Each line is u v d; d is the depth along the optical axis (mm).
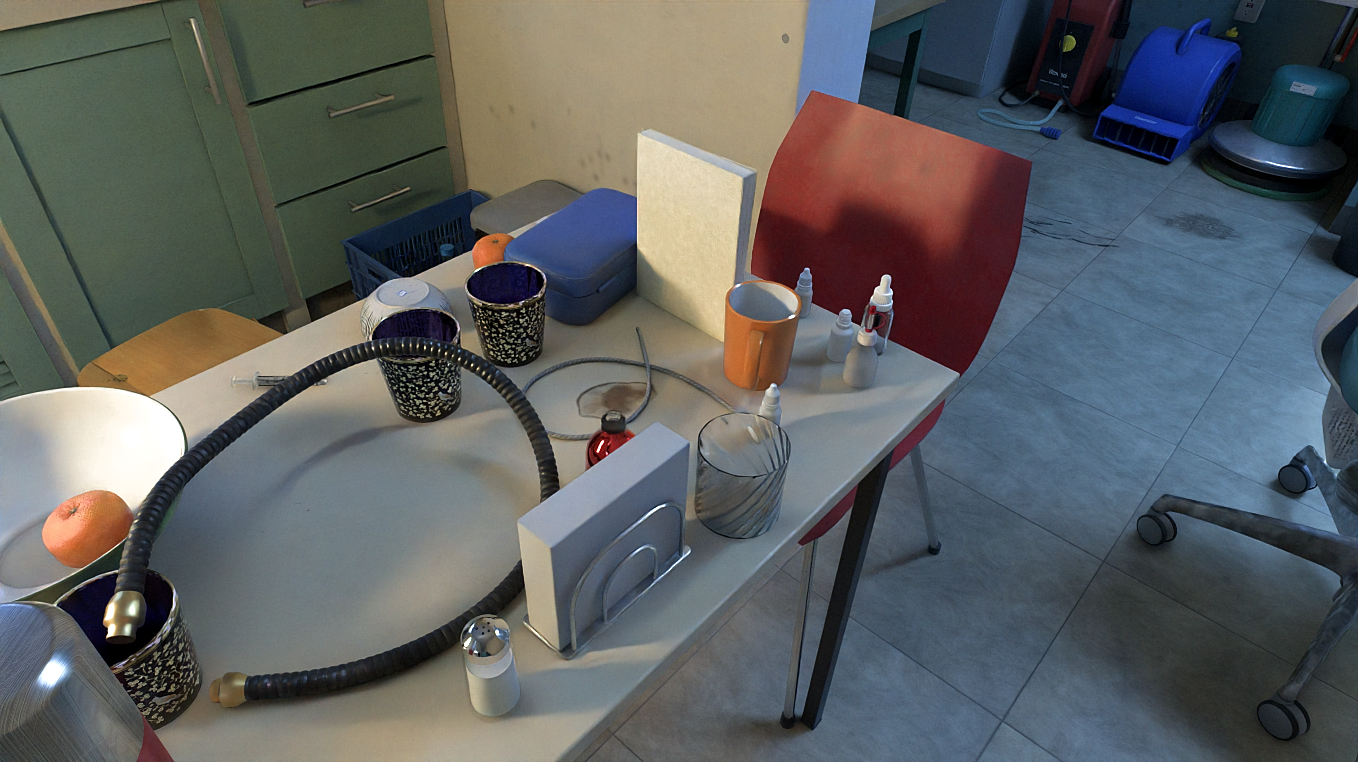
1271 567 1704
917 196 1328
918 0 1905
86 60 1585
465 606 699
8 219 1597
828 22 1500
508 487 803
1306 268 2617
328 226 2109
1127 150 3265
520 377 930
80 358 1805
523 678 650
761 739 1393
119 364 1676
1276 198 2975
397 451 836
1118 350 2257
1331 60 3009
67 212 1673
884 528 1753
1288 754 1400
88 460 767
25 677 352
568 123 1989
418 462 825
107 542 684
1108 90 3524
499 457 833
